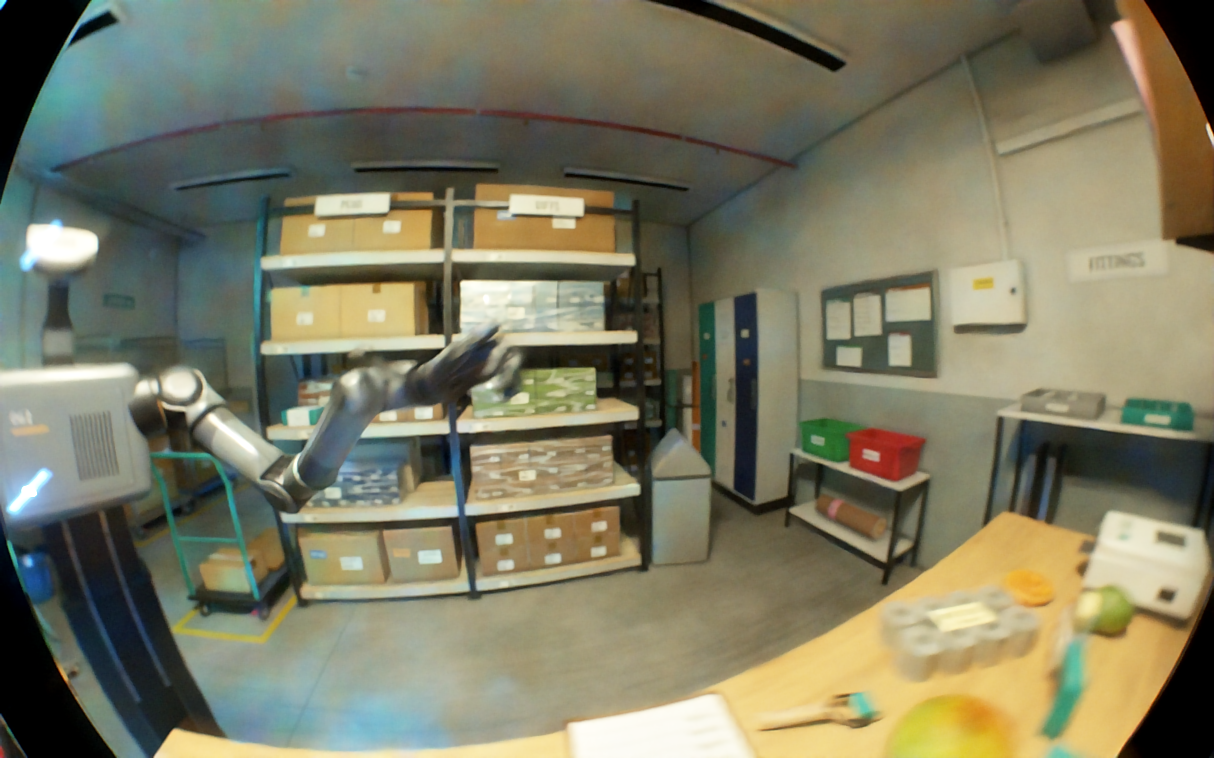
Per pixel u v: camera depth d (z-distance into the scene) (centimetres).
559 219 188.1
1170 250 56.5
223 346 280.9
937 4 97.3
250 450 48.5
